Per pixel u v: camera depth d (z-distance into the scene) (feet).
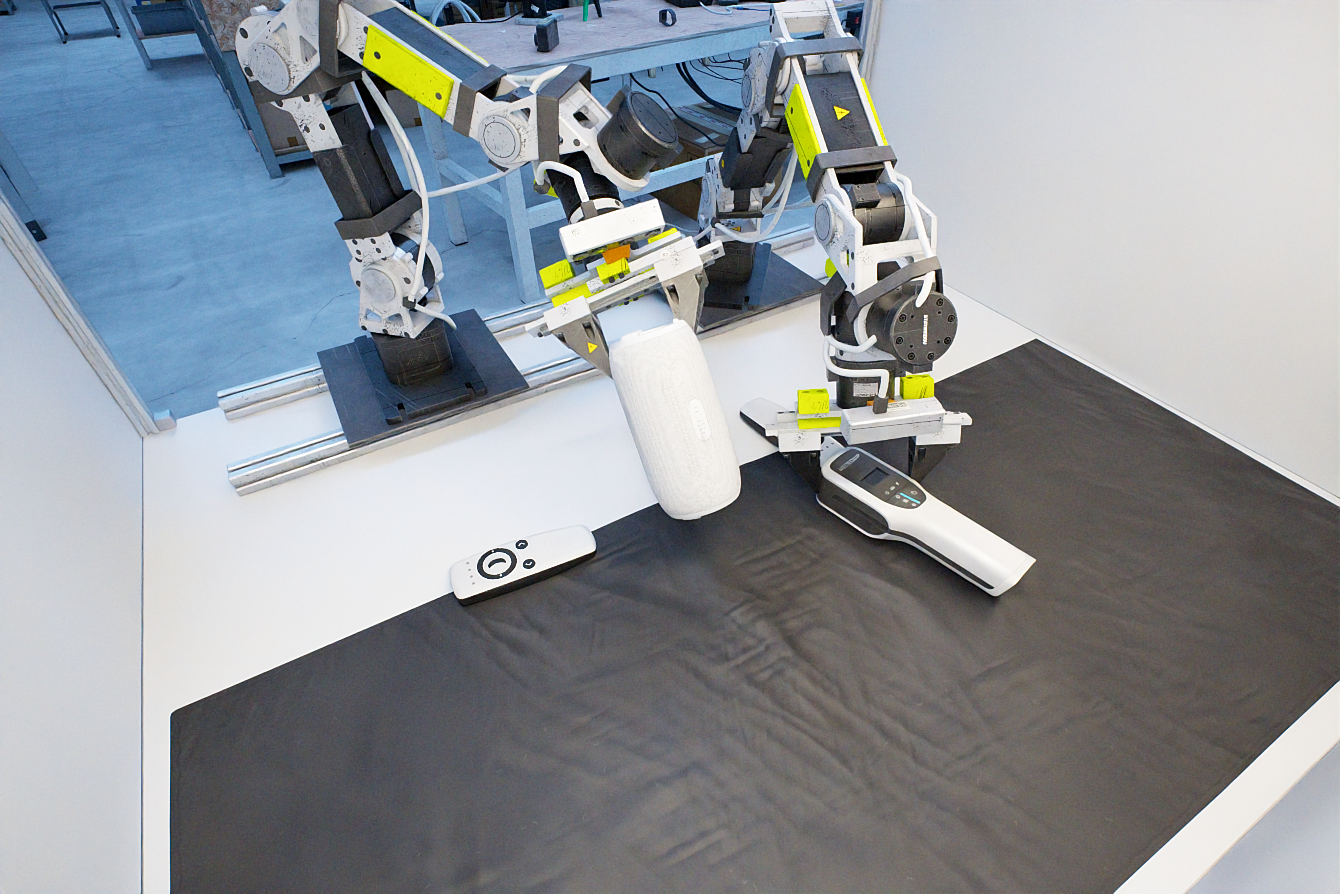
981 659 2.030
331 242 10.107
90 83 17.221
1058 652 2.043
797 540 2.384
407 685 1.998
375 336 2.745
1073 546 2.344
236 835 1.702
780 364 3.183
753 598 2.190
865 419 2.024
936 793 1.749
